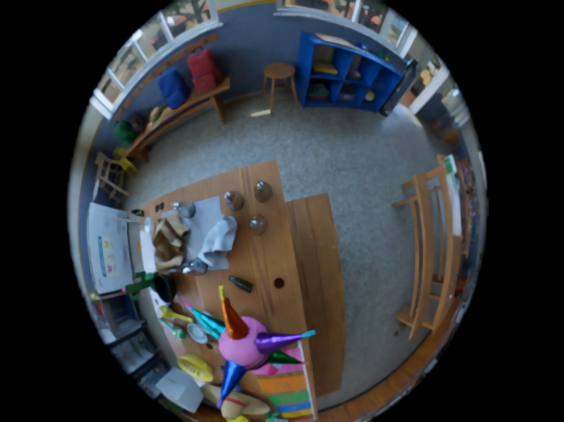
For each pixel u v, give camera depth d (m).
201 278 0.389
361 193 1.181
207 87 0.808
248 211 0.420
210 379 0.253
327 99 1.254
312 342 0.594
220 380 0.299
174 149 1.286
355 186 1.192
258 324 0.312
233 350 0.216
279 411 0.232
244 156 1.241
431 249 0.640
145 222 0.411
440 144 1.393
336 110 1.331
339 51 0.703
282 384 0.305
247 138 1.271
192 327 0.346
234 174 0.438
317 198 0.719
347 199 1.174
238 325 0.247
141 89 0.497
